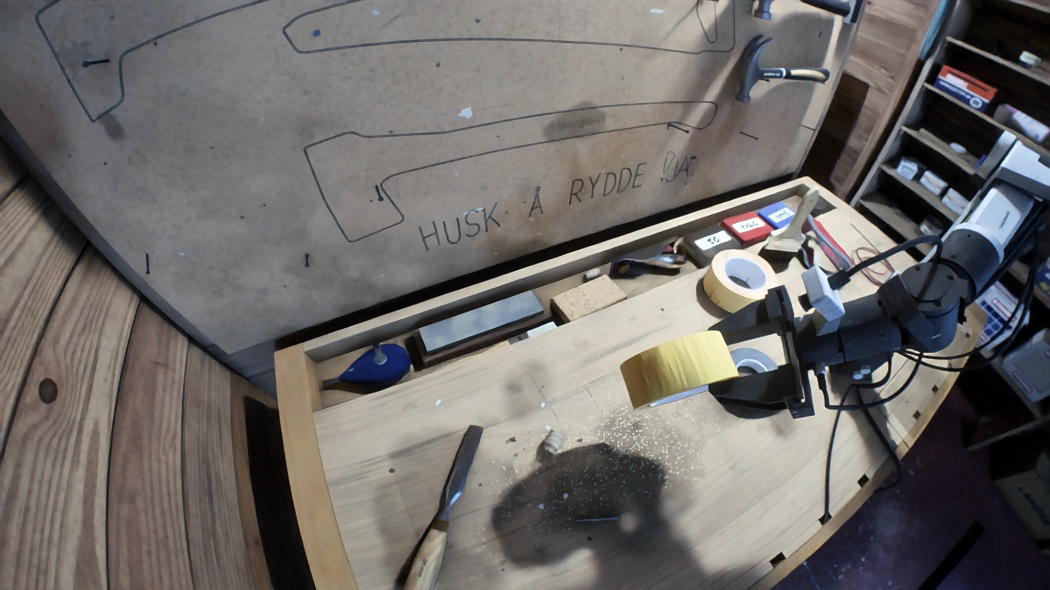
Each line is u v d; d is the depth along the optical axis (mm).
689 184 728
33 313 219
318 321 607
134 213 334
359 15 303
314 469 441
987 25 551
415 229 549
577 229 697
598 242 776
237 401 590
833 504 347
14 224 209
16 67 157
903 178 1003
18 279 207
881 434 390
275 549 460
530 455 450
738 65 524
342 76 346
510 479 429
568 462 441
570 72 445
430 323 651
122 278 386
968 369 252
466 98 424
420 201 515
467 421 487
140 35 213
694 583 318
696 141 636
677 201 756
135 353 371
